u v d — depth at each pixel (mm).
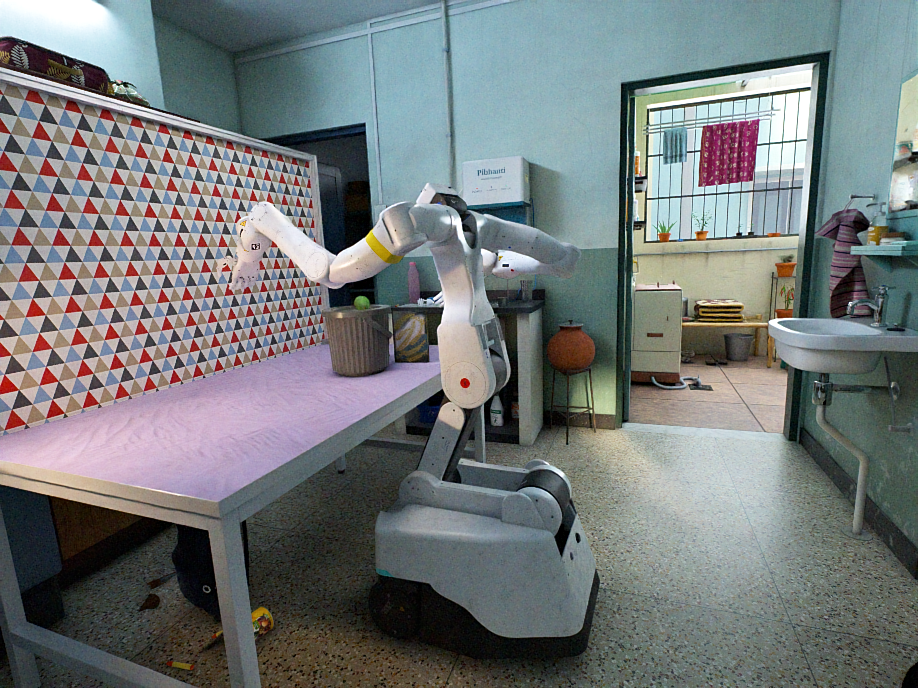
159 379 1684
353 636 1487
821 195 2539
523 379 2847
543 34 2851
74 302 1429
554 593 1306
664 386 3957
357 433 1296
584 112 2852
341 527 2103
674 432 3031
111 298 1527
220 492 901
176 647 1473
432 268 3354
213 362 1892
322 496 2391
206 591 1540
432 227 1214
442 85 3104
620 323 3026
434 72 3107
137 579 1807
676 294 3894
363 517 2178
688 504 2171
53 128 1368
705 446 2797
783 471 2448
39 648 1221
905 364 1738
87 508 1790
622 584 1668
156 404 1514
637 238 5267
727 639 1415
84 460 1084
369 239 1216
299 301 2347
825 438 2445
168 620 1588
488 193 2904
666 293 3918
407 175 3294
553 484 1436
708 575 1695
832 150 2439
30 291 1327
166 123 1661
